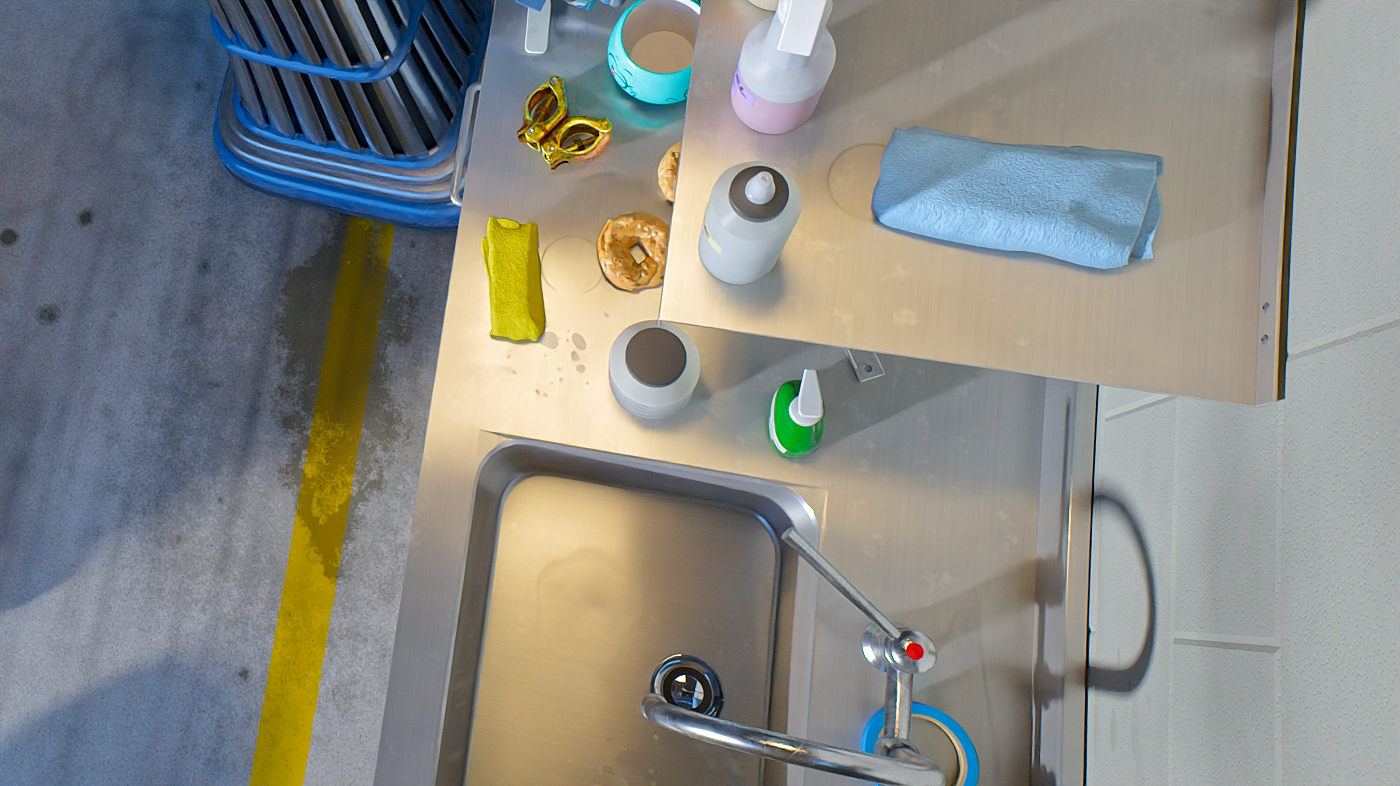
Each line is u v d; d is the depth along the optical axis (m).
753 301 1.251
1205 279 1.196
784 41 1.068
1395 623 0.961
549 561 1.952
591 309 1.772
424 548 1.740
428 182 2.566
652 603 1.917
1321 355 1.094
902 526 1.655
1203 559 1.254
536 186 1.821
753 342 1.729
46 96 2.975
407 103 2.404
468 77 2.547
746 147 1.284
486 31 2.580
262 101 2.513
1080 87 1.247
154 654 2.664
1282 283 1.171
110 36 2.981
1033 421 1.658
